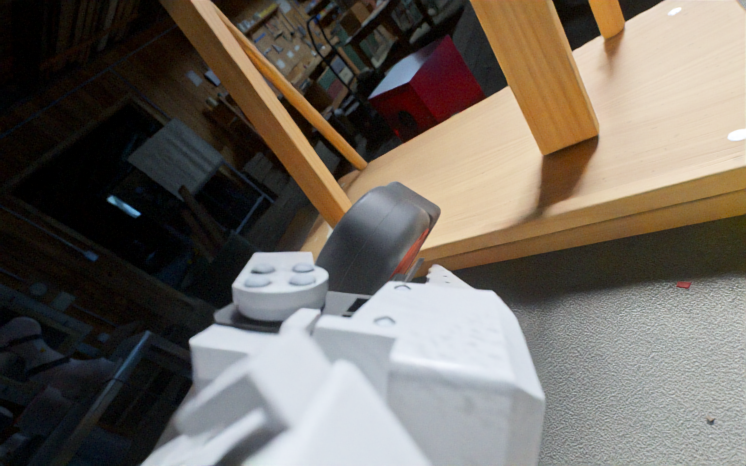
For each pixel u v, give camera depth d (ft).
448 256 0.895
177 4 1.104
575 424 0.535
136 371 12.134
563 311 0.660
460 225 0.942
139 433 9.483
